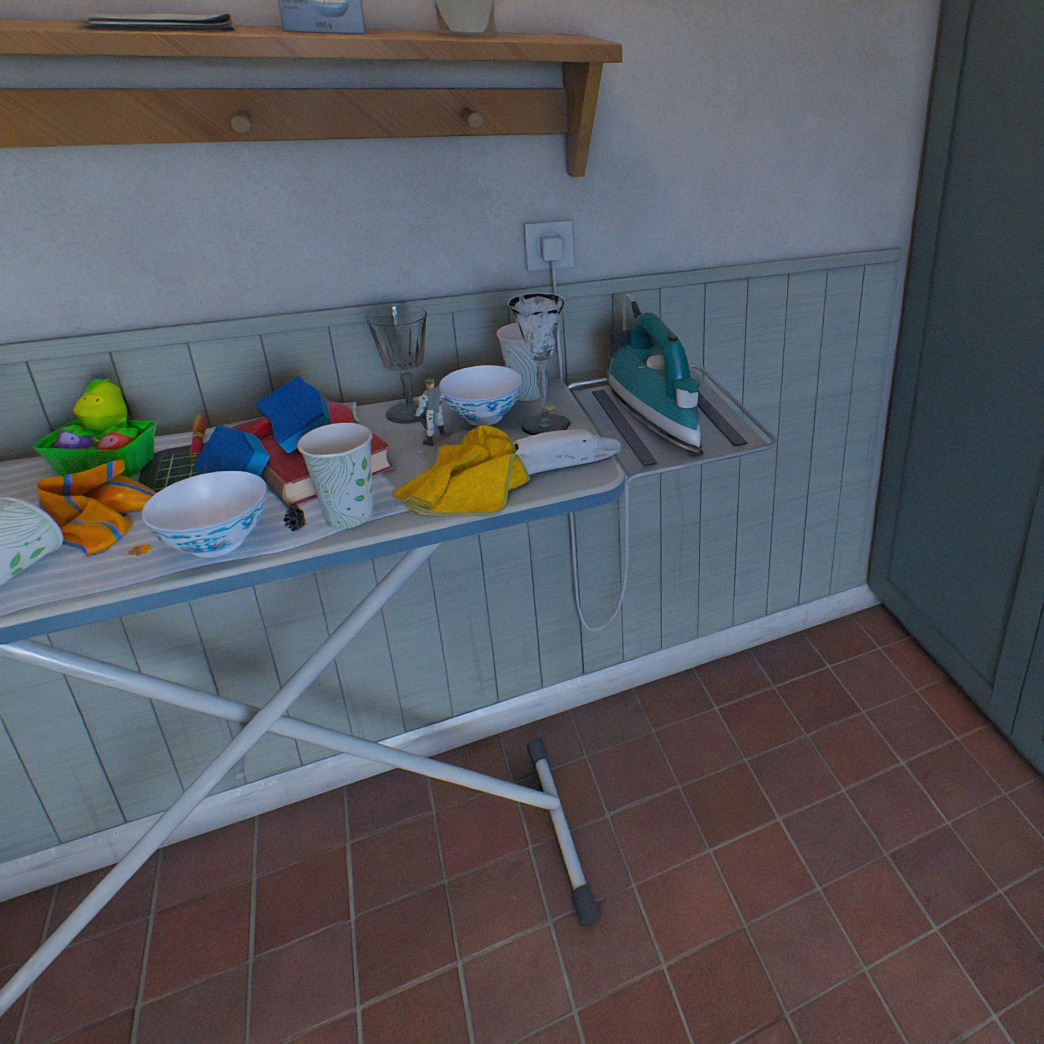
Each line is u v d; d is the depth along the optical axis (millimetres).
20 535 867
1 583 858
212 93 1110
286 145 1190
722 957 1406
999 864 1584
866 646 2099
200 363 1247
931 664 2054
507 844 1570
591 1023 1307
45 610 845
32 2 1007
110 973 1338
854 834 1626
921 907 1504
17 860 1423
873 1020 1331
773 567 2013
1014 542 1656
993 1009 1355
